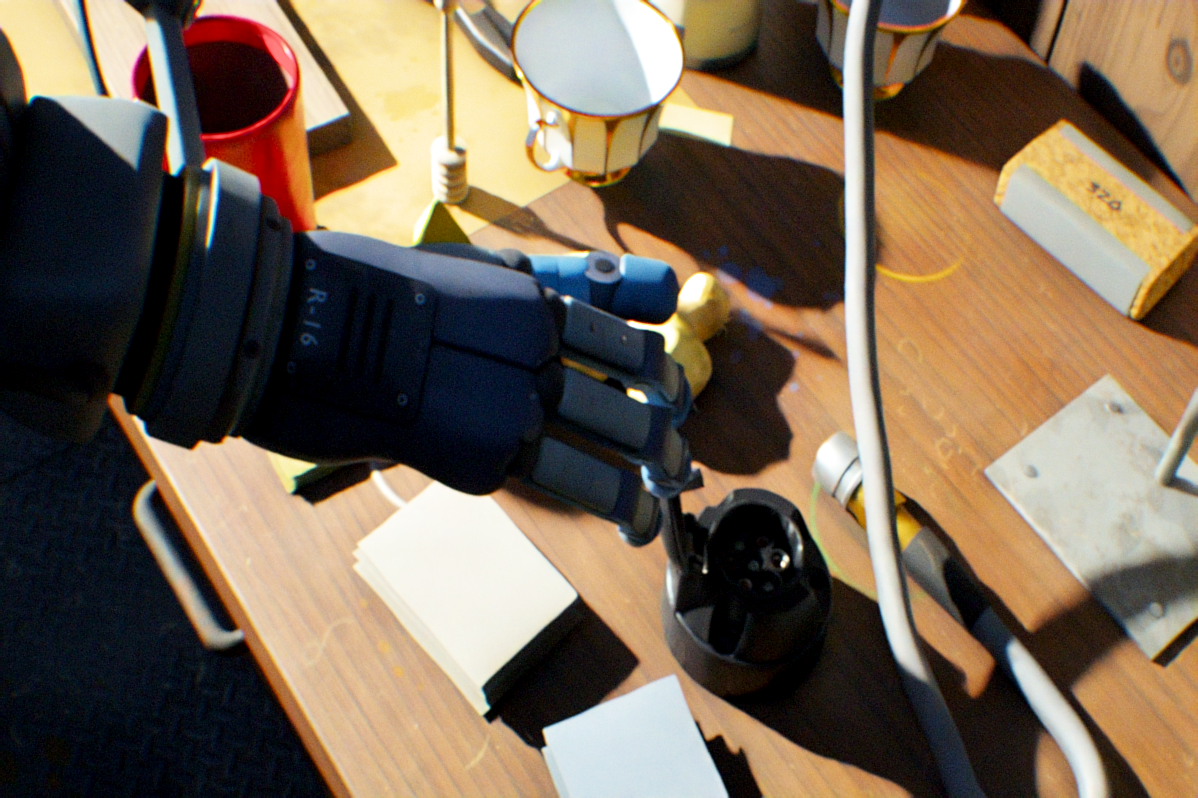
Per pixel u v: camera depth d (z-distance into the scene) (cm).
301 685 62.5
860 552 70.2
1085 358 79.1
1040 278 81.9
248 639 65.9
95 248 34.4
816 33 87.2
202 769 154.0
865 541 70.6
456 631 62.6
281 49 68.8
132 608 163.0
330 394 38.3
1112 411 76.8
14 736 153.2
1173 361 79.8
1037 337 79.4
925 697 63.3
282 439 38.9
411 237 77.2
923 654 64.2
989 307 80.2
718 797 60.2
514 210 79.3
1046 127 89.1
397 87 83.2
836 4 82.3
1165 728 67.1
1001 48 92.6
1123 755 66.1
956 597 67.5
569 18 80.7
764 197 82.4
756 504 65.0
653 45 80.5
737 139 84.7
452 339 39.2
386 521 65.4
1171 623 70.0
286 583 65.1
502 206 79.3
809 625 63.6
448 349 39.1
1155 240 80.9
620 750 60.6
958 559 70.7
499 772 61.6
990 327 79.4
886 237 82.0
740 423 73.4
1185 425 71.6
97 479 171.4
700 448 72.2
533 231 78.6
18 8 82.5
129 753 153.9
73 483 170.7
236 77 71.4
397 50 84.9
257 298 36.5
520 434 39.5
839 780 63.5
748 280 78.8
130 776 152.6
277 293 37.1
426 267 39.6
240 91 71.9
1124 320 81.0
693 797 60.0
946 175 85.5
